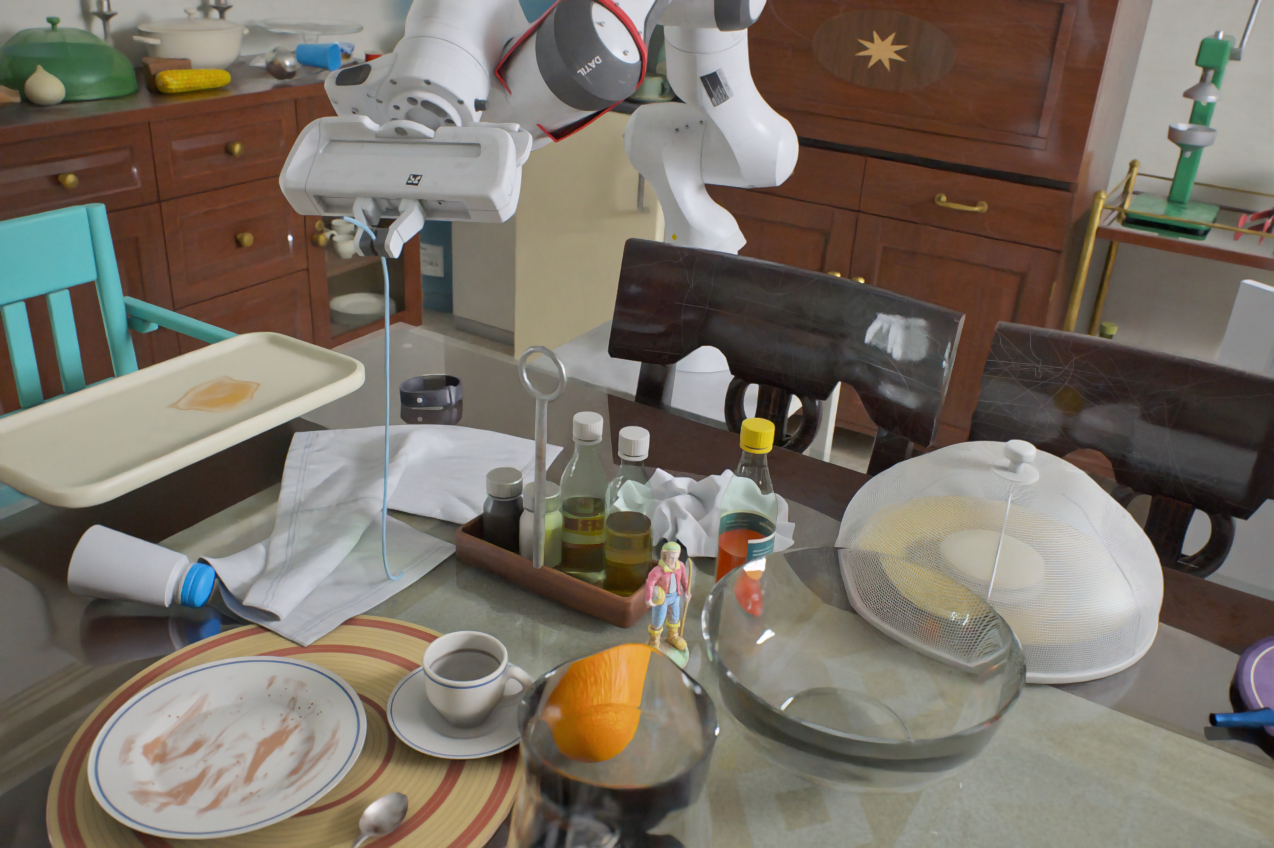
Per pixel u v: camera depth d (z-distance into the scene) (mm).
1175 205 2528
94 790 753
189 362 1317
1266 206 2614
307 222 2854
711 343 1483
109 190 2359
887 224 2644
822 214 2723
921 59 2469
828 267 2763
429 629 964
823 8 2546
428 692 831
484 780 807
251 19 3076
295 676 873
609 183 2941
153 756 801
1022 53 2356
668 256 1473
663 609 915
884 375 1359
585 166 2962
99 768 772
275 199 2754
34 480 1035
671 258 1472
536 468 969
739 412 1498
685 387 1658
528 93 984
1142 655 990
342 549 1047
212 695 855
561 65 943
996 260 2537
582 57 938
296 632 946
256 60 2864
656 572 899
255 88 2633
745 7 1280
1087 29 2275
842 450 3005
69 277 1437
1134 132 2707
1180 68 2609
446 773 811
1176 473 1232
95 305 2404
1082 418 1262
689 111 1592
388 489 1156
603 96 962
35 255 1390
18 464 1084
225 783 782
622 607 975
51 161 2239
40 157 2209
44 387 2357
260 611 967
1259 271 2669
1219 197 2659
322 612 972
